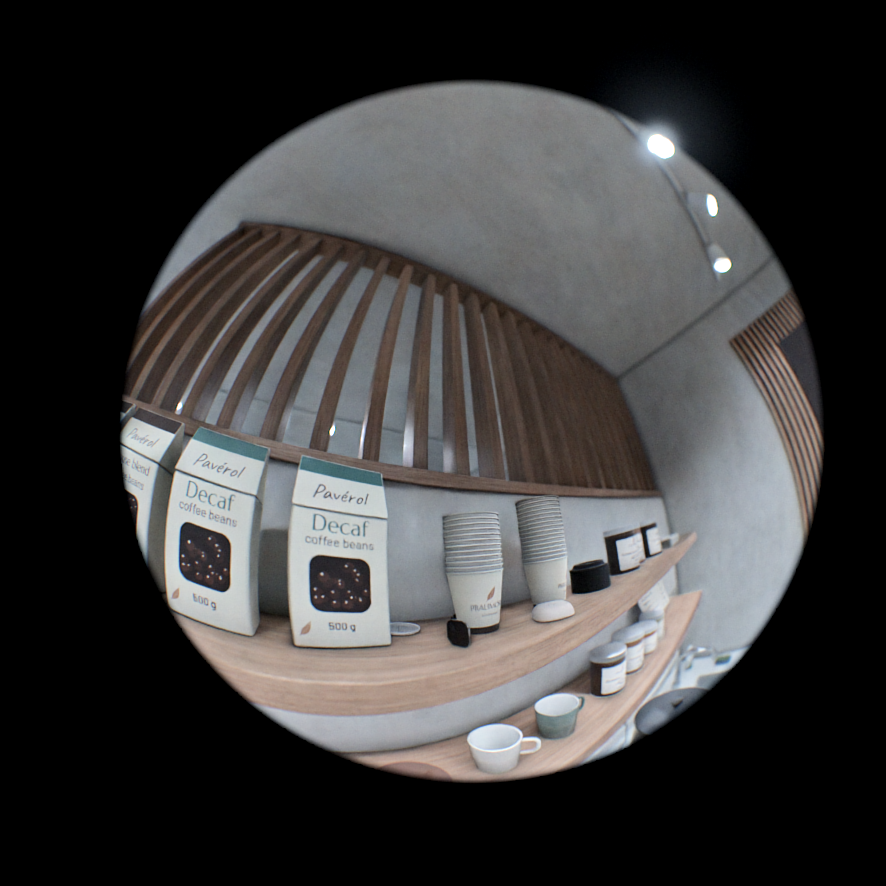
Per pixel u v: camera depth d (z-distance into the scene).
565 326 1.242
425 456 0.521
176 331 0.248
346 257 0.768
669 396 1.271
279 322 0.443
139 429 0.098
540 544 0.374
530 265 0.922
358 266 0.722
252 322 0.431
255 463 0.214
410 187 0.576
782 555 0.382
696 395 1.098
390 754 0.126
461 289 0.996
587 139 0.358
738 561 0.638
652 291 0.972
